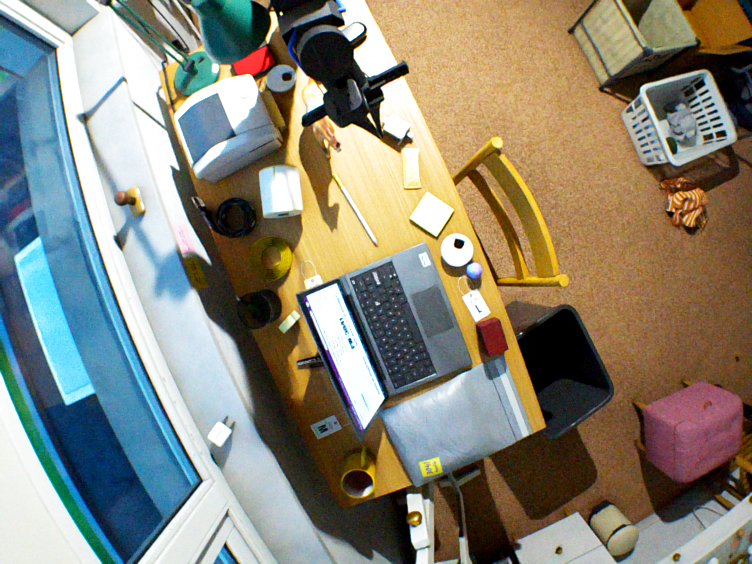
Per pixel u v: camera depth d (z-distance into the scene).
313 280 0.938
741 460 1.316
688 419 1.322
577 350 1.316
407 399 0.959
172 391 0.751
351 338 0.869
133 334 0.720
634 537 1.495
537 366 1.699
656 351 1.699
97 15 0.711
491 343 0.897
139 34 0.940
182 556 0.542
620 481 1.749
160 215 0.748
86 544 0.315
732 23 1.265
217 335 0.854
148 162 0.750
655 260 1.668
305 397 0.959
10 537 0.230
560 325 1.346
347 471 0.874
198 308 0.762
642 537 1.662
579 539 1.465
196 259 0.893
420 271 0.921
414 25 1.596
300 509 0.795
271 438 0.893
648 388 1.712
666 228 1.656
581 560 1.343
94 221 0.704
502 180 0.938
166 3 1.294
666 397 1.564
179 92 0.905
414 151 0.912
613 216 1.655
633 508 1.762
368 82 0.510
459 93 1.620
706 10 1.352
